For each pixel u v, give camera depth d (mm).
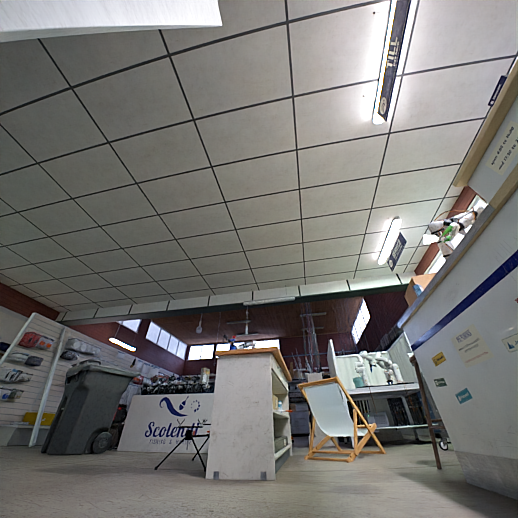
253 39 1919
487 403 868
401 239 3313
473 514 674
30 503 847
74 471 1553
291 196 3301
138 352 9232
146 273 4780
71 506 844
